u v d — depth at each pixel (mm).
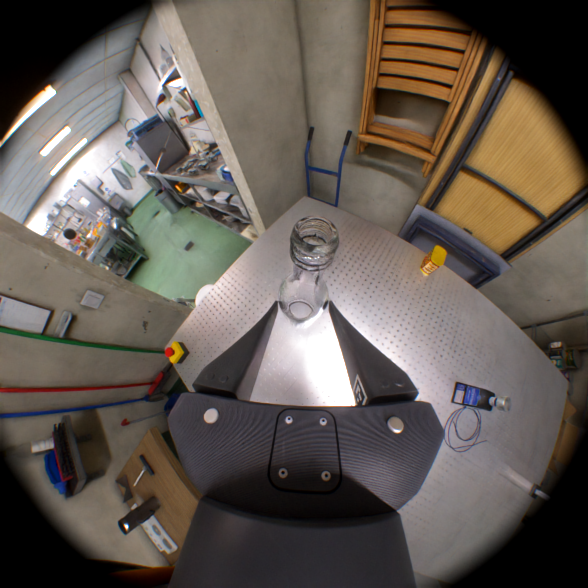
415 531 175
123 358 705
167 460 405
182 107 999
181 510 309
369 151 731
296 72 456
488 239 464
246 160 704
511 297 603
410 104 375
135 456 414
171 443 517
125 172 2949
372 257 565
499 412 252
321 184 1225
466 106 198
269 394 456
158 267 2159
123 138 2299
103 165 2326
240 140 596
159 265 2172
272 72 402
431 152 431
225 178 955
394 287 506
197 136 1461
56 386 343
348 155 844
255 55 300
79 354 446
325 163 1012
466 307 418
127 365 749
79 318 411
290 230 686
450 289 456
